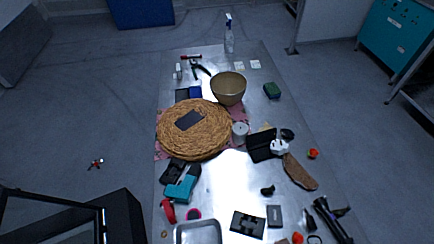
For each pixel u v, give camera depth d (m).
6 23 2.565
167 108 1.080
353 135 1.996
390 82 2.449
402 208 1.570
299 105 2.257
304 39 2.787
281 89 1.157
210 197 0.786
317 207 0.730
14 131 2.102
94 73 2.684
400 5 2.171
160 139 0.897
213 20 3.554
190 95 1.119
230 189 0.804
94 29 3.435
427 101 1.955
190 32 3.308
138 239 1.278
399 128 2.039
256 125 1.000
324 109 2.214
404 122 2.085
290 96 1.121
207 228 0.717
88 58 2.903
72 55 2.957
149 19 3.333
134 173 1.786
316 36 2.784
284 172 0.845
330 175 0.832
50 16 3.470
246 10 3.781
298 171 0.830
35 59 2.904
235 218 0.716
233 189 0.804
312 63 2.731
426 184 1.684
